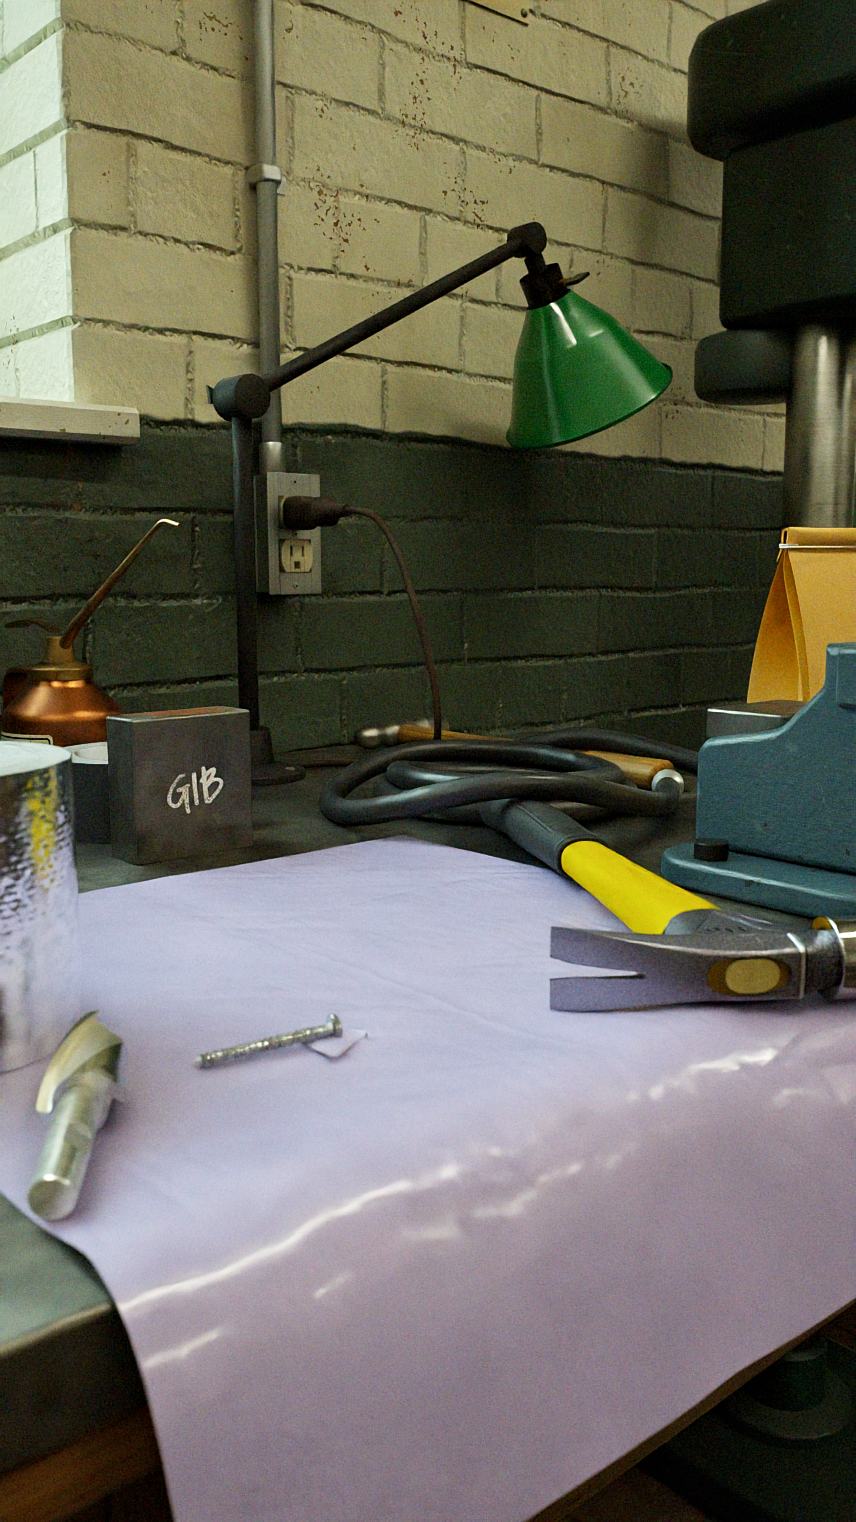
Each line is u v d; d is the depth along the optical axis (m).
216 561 1.114
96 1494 0.292
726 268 1.356
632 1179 0.385
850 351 1.327
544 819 0.697
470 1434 0.329
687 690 1.589
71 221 0.996
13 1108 0.388
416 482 1.257
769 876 0.618
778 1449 1.457
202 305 1.078
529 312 1.182
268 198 1.083
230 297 1.095
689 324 1.515
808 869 0.632
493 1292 0.343
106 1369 0.289
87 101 0.991
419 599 1.276
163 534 1.076
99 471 1.031
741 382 1.368
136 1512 0.360
